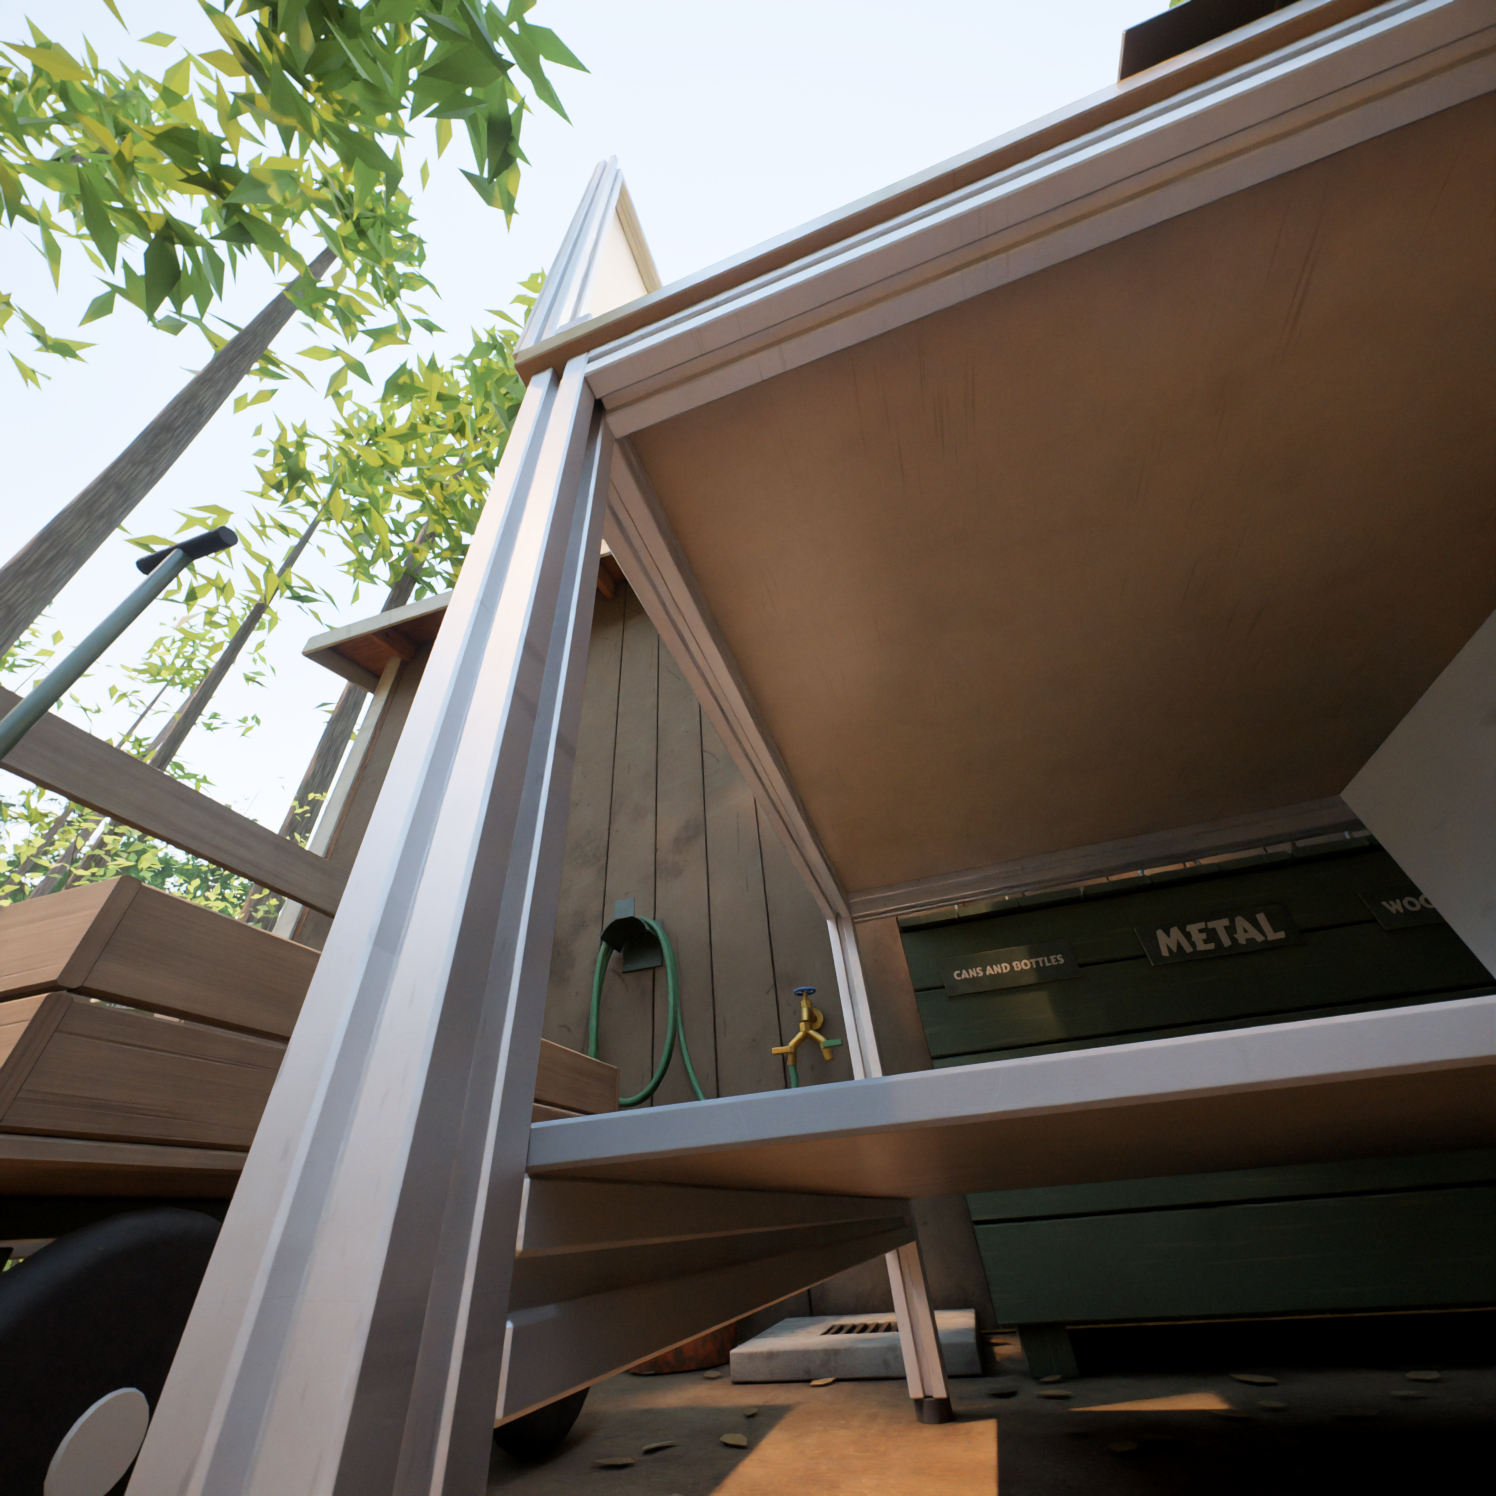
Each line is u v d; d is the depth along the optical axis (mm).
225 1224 137
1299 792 1014
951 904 1168
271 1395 123
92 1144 426
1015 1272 977
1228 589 659
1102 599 658
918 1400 782
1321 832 1029
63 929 461
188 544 833
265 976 567
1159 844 1083
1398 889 1119
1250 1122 195
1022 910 1307
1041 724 824
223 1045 519
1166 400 497
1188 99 348
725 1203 285
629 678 2897
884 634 677
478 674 255
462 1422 129
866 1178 320
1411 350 479
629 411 432
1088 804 999
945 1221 1395
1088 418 504
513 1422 712
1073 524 583
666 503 539
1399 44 316
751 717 701
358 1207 129
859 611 649
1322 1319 1213
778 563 595
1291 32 342
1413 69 331
